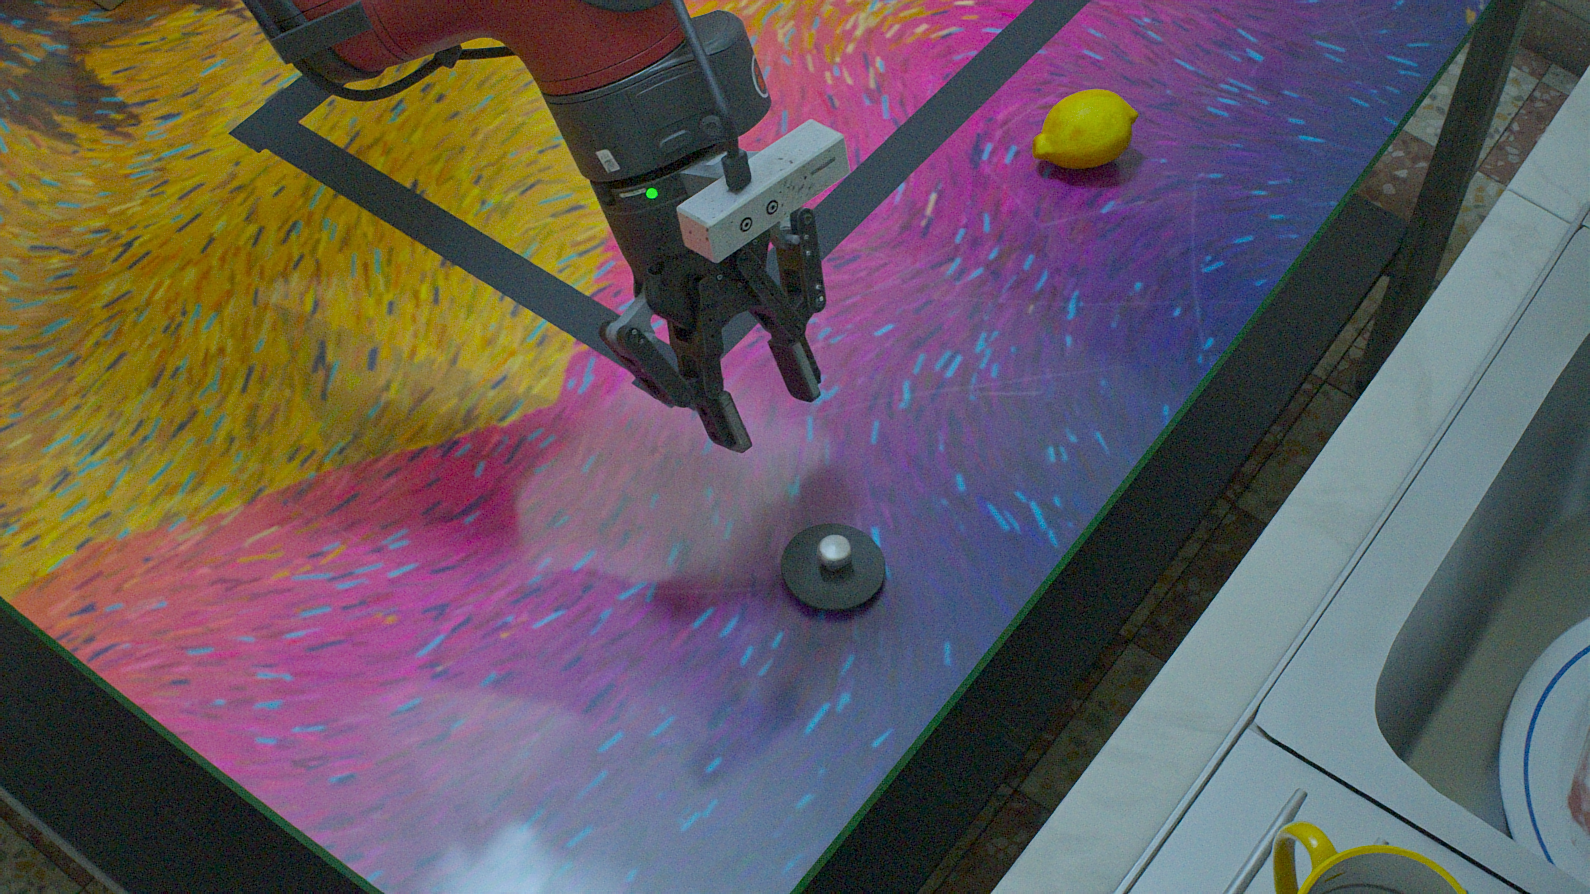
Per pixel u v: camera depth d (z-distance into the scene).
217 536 1.299
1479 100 1.948
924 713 1.244
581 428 1.354
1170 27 1.582
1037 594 1.304
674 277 1.171
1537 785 1.186
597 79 1.098
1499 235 1.241
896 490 1.333
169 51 1.542
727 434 1.217
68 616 1.263
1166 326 1.415
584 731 1.231
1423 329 1.196
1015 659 1.847
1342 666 1.063
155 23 1.559
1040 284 1.432
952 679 1.258
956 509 1.327
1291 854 0.948
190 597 1.274
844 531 1.305
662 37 1.101
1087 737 2.067
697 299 1.176
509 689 1.245
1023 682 1.834
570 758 1.221
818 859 1.191
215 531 1.302
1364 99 1.546
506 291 1.416
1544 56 2.640
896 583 1.295
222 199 1.458
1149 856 1.001
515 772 1.214
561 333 1.397
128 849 1.715
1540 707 1.214
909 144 1.502
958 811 1.762
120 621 1.262
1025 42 1.566
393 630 1.266
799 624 1.276
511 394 1.368
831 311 1.414
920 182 1.482
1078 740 2.065
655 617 1.276
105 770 1.756
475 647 1.261
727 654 1.263
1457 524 1.115
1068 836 1.011
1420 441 1.151
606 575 1.292
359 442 1.343
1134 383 1.387
